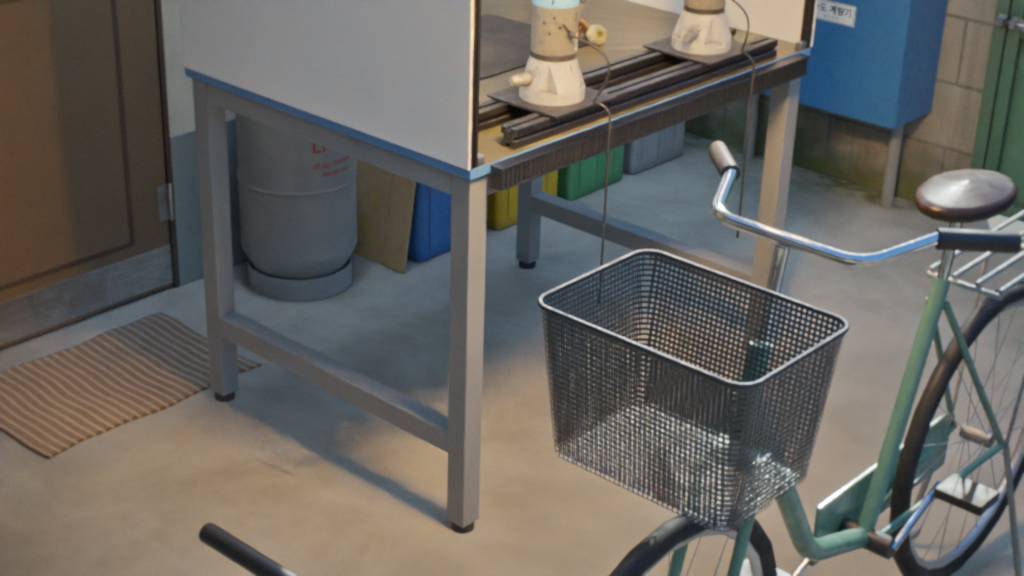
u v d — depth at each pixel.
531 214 4.352
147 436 3.559
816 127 5.123
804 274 4.452
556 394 2.141
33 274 3.896
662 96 3.290
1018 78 4.629
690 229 4.718
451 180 2.946
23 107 3.732
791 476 2.103
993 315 2.844
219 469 3.444
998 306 2.857
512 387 3.813
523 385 3.824
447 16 2.801
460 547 3.206
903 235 4.725
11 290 3.864
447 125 2.884
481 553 3.190
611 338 2.015
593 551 3.208
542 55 3.065
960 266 4.534
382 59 2.949
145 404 3.676
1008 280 4.457
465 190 2.927
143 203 4.086
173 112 4.069
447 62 2.835
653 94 3.264
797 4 3.642
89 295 4.045
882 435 3.660
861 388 3.861
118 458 3.472
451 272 3.022
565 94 3.076
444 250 4.500
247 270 4.367
